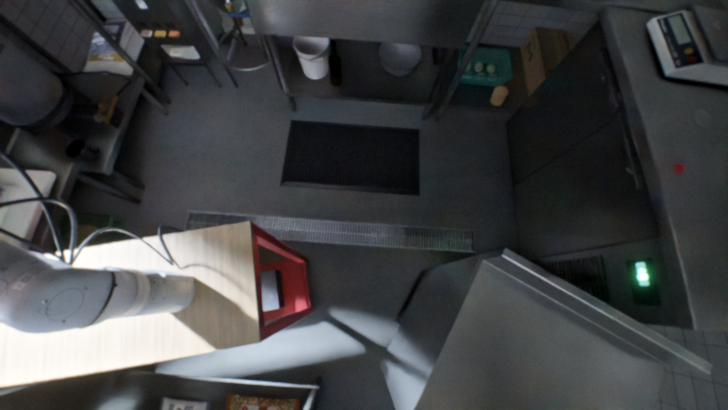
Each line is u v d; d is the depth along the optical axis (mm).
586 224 1005
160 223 1506
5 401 1017
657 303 731
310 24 1129
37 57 1359
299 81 1600
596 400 651
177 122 1696
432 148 1707
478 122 1777
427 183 1636
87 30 1615
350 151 1670
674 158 763
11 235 266
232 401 1090
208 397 1118
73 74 1413
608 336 697
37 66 1101
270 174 1616
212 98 1757
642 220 794
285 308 1263
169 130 1678
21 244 962
